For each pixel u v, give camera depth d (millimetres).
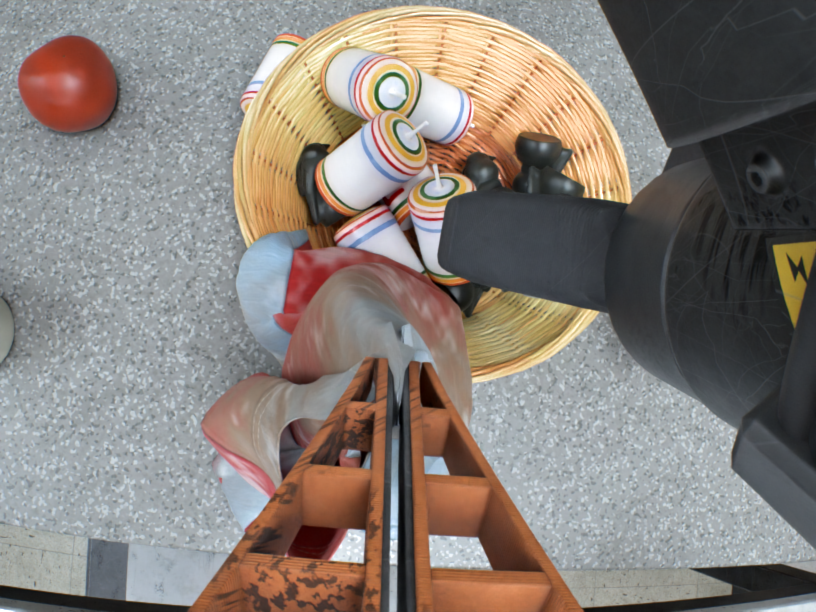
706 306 77
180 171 365
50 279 338
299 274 292
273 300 288
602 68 440
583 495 374
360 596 59
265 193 321
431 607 54
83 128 339
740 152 62
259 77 347
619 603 1276
